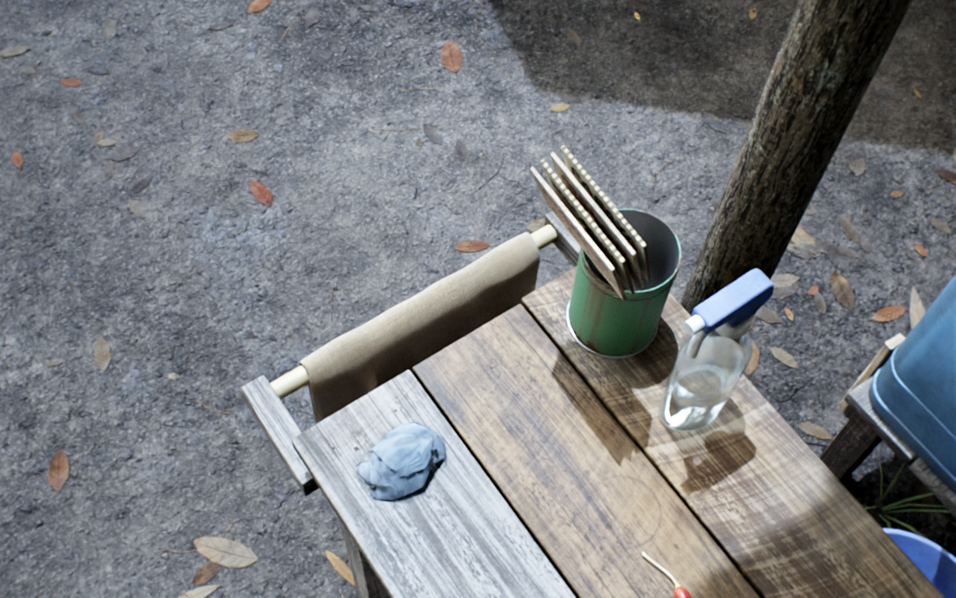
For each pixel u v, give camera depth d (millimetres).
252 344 1934
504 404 1070
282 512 1778
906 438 1546
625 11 2381
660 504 1022
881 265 2062
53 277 1991
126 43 2286
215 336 1940
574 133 2203
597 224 910
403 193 2113
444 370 1087
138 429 1845
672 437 1057
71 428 1842
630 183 2143
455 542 997
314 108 2214
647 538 1005
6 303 1961
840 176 2167
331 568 1733
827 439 1875
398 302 1988
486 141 2185
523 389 1079
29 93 2209
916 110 2260
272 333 1947
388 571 981
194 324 1951
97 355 1911
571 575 985
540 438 1052
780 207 966
